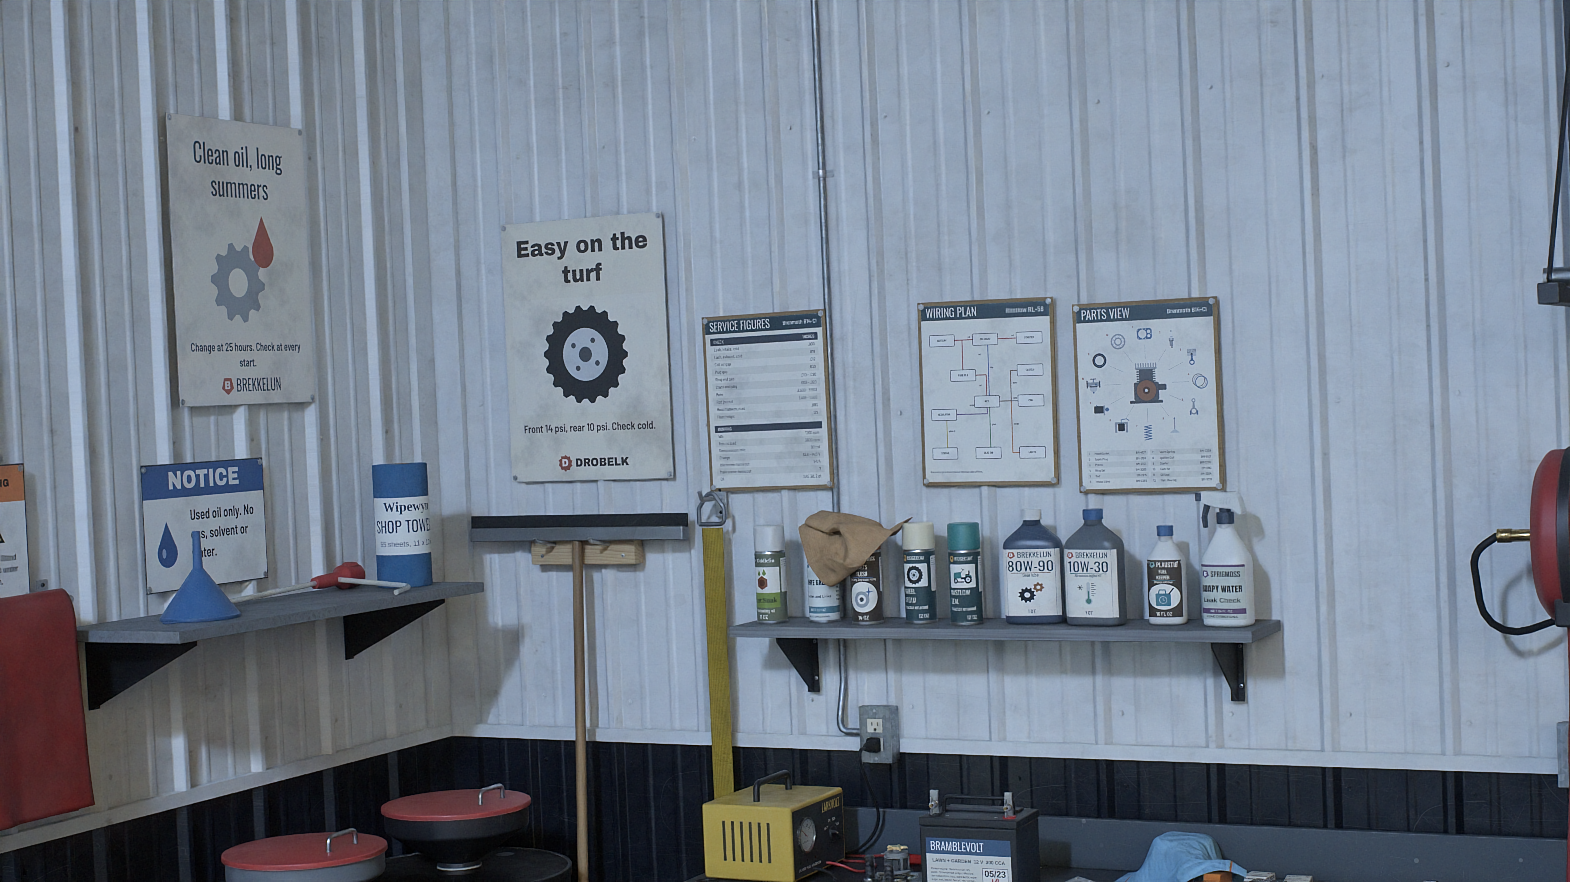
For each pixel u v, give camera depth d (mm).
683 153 5011
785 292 4917
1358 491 4384
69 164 4310
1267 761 4467
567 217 5162
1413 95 4308
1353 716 4408
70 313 4316
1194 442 4504
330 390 5007
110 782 4386
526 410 5208
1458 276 4285
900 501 4821
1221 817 4523
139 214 4499
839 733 4908
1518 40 4217
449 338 5297
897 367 4812
